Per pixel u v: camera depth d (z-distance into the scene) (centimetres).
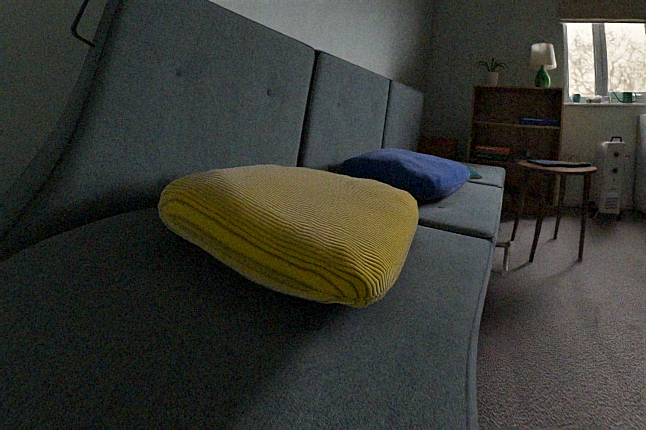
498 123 211.5
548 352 55.6
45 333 20.2
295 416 15.9
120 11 38.2
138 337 19.3
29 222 29.3
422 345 21.8
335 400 16.7
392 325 24.4
